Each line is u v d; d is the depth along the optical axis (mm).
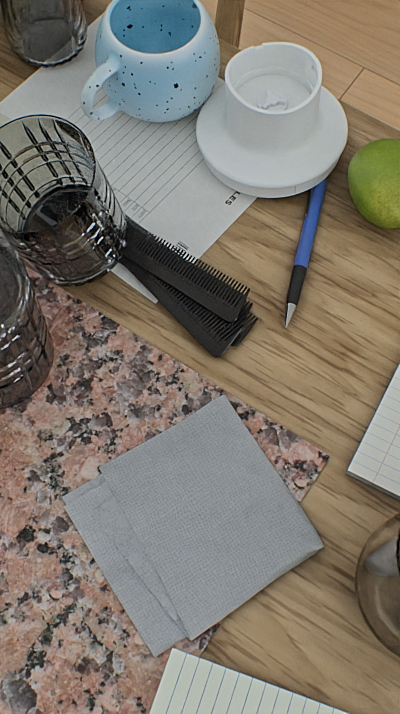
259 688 543
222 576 574
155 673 555
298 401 631
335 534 592
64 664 558
